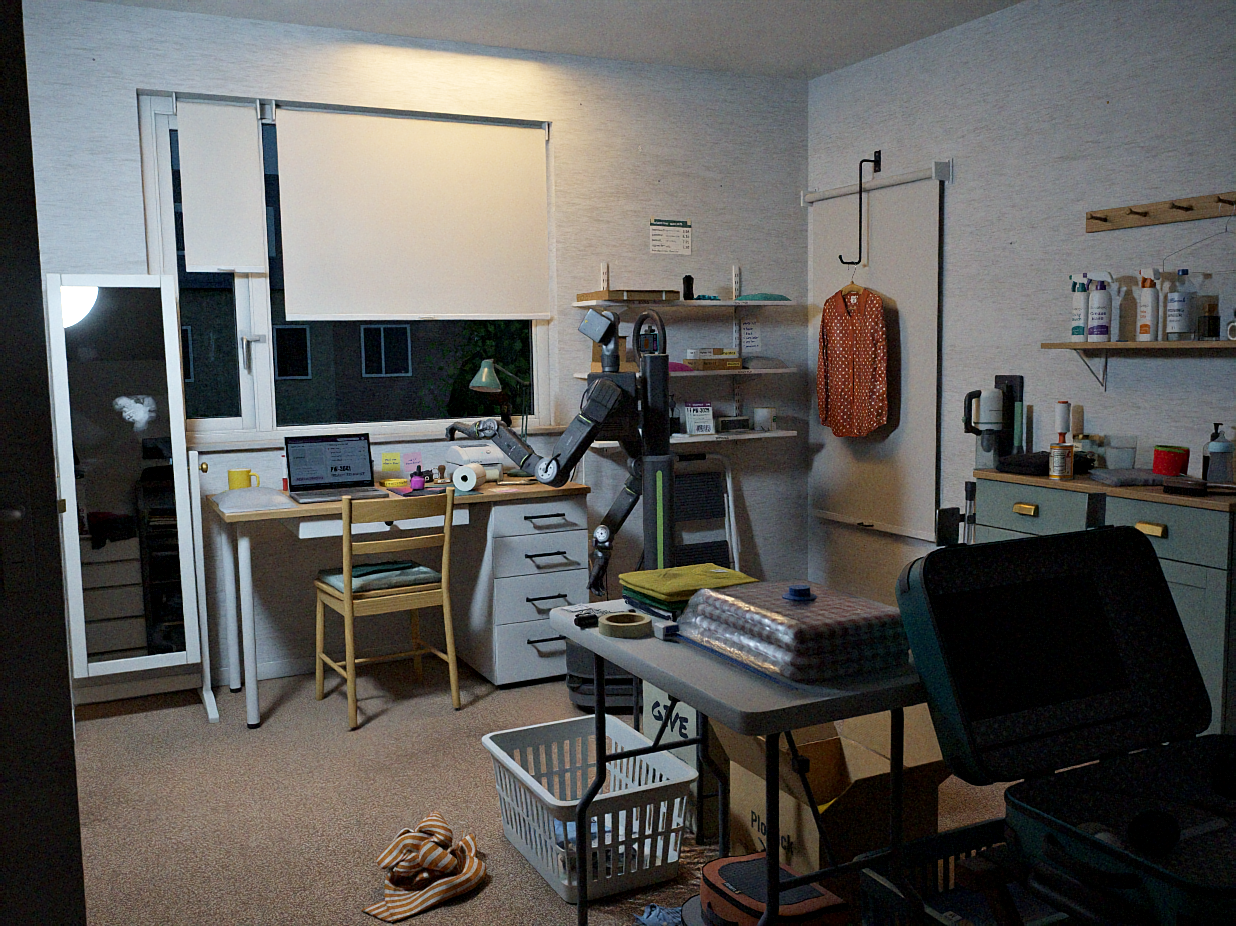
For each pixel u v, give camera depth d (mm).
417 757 3481
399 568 3996
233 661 4154
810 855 2412
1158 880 1391
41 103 3836
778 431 5071
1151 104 3610
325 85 4252
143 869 2756
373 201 4397
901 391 4725
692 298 4847
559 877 2567
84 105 3895
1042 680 1879
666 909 2369
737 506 5252
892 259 4724
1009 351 4217
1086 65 3826
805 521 5436
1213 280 3454
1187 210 3496
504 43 4498
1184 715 1927
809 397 5371
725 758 2873
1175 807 1791
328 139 4302
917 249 4583
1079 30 3843
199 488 3931
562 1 3962
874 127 4827
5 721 1607
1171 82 3541
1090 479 3530
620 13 4117
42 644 1621
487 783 3264
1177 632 1935
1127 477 3358
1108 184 3776
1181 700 1936
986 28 4220
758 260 5187
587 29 4318
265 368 4340
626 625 2093
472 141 4557
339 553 4431
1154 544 3212
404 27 4251
